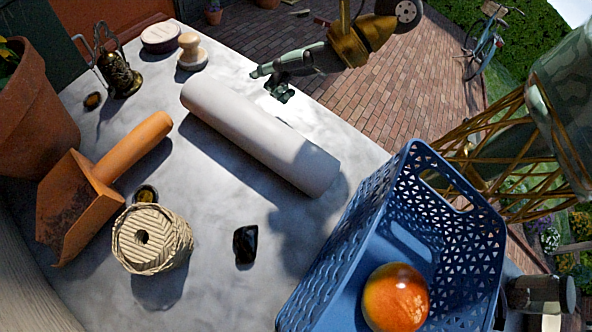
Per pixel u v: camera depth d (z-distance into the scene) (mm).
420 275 214
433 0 3493
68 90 265
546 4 1974
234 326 198
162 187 245
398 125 1592
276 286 227
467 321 164
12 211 171
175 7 1423
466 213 233
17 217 171
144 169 248
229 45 1585
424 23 2889
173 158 263
